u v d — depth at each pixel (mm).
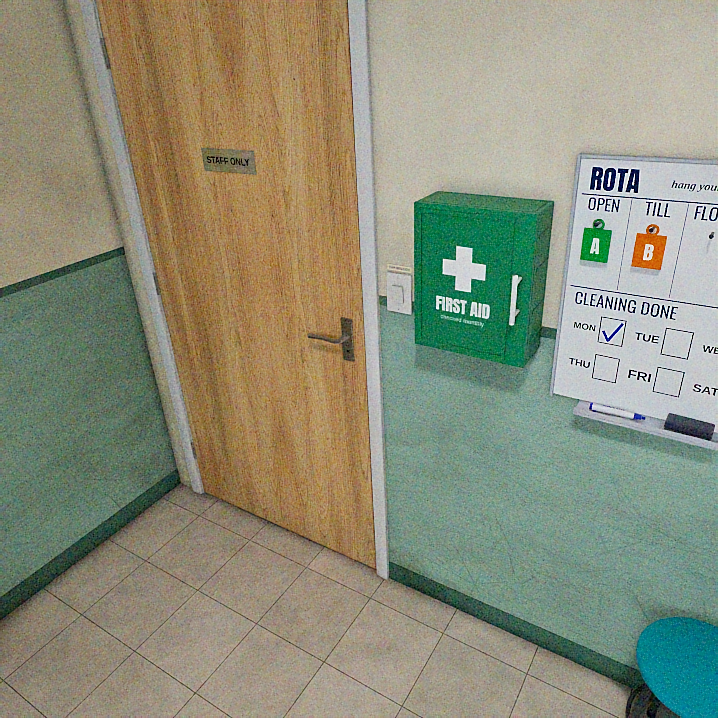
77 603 2272
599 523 1686
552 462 1684
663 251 1264
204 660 2036
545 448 1676
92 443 2400
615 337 1422
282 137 1710
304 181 1734
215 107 1793
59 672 2021
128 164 2102
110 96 1995
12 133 1894
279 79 1633
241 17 1615
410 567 2218
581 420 1578
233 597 2264
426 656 2012
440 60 1380
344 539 2369
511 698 1871
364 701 1884
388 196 1604
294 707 1877
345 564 2382
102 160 2174
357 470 2150
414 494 2040
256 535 2546
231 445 2514
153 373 2589
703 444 1355
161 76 1856
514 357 1457
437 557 2114
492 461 1797
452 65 1370
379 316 1795
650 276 1322
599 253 1336
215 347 2289
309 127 1647
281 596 2258
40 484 2242
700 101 1151
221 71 1726
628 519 1630
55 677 2005
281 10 1543
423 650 2032
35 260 2044
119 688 1960
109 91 1988
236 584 2318
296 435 2252
